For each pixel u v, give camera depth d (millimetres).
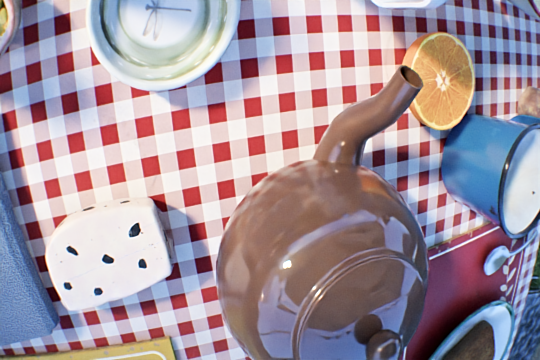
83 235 215
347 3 257
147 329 274
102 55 193
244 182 269
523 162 307
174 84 212
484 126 285
